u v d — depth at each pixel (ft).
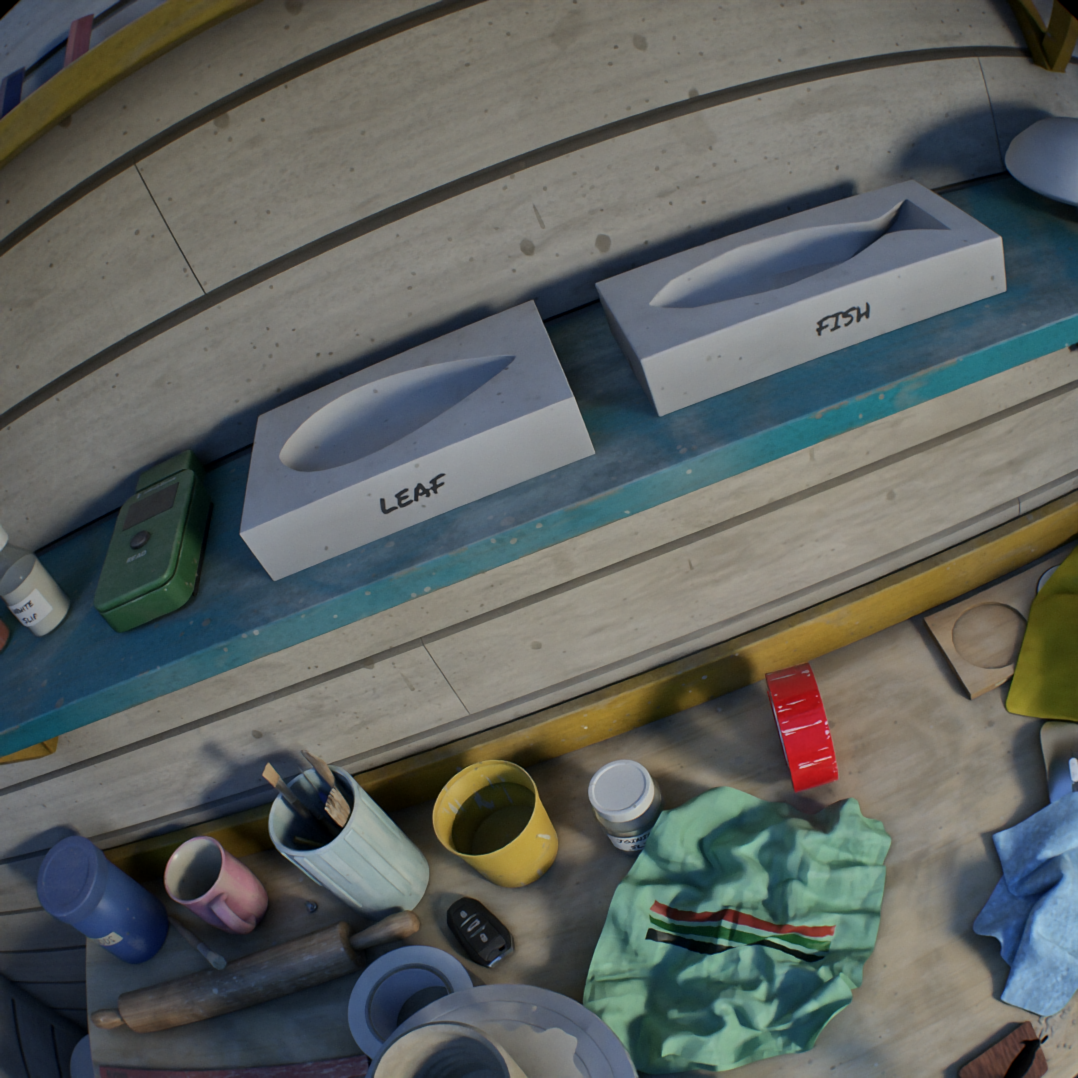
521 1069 1.728
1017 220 1.753
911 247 1.544
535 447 1.580
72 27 1.172
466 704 2.787
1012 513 2.717
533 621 2.609
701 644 2.809
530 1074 1.808
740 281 1.746
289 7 1.444
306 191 1.717
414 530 1.628
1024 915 1.916
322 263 1.828
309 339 1.935
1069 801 2.079
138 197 1.632
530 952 2.444
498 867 2.486
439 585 1.589
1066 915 1.807
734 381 1.604
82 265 1.693
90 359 1.846
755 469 2.401
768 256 1.747
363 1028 2.227
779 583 2.701
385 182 1.740
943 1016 1.854
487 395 1.625
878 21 1.625
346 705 2.697
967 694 2.544
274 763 2.818
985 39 1.644
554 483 1.590
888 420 2.375
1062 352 2.323
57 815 2.839
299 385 2.002
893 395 1.501
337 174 1.708
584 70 1.654
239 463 2.057
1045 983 1.743
